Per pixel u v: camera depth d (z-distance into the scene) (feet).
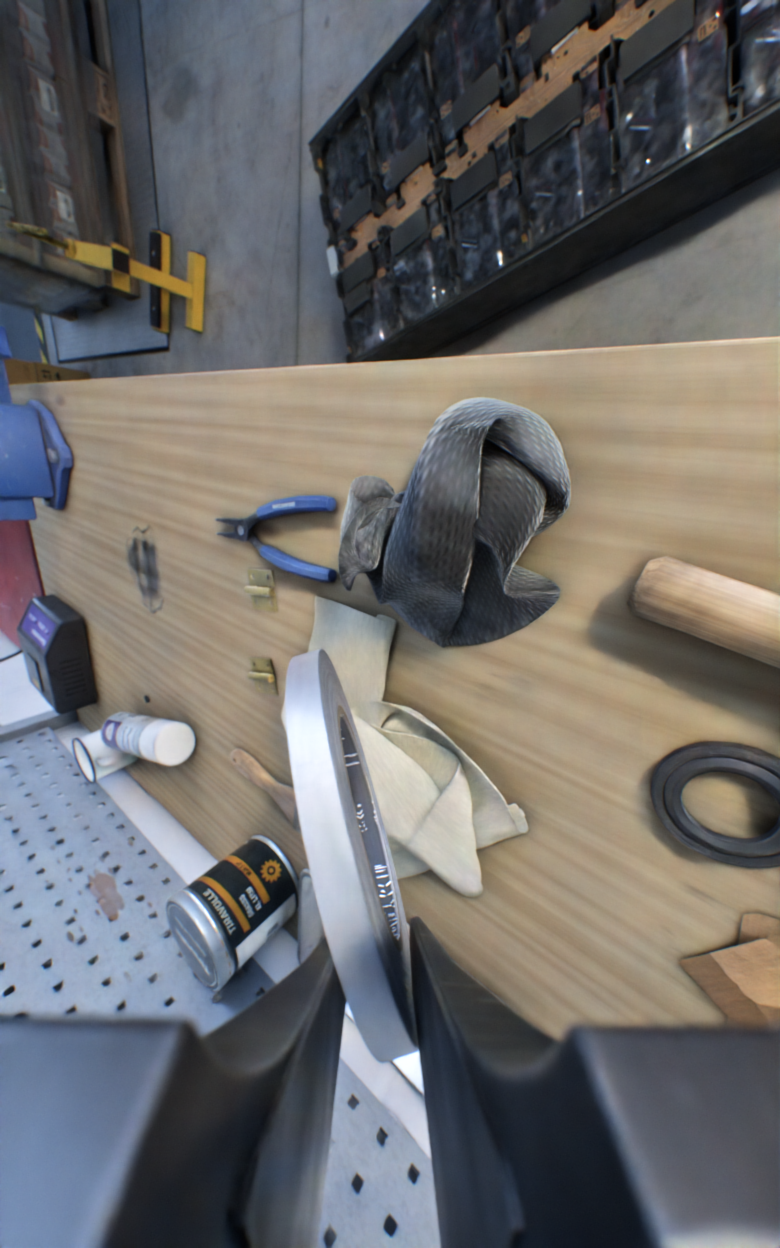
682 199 2.412
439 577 0.808
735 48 1.999
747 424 0.617
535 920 1.085
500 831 1.013
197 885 1.650
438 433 0.693
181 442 1.493
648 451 0.696
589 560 0.791
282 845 1.803
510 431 0.660
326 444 1.100
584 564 0.799
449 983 0.265
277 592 1.382
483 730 1.033
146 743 1.944
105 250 4.353
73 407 1.940
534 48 2.428
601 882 0.946
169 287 4.968
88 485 2.060
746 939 0.788
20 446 2.044
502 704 0.982
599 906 0.964
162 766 2.433
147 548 1.851
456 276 2.989
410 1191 1.273
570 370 0.732
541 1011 1.153
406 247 3.164
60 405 2.019
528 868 1.057
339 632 1.218
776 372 0.586
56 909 1.926
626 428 0.706
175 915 1.634
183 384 1.401
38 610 2.633
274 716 1.583
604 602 0.794
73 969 1.717
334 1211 1.226
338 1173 1.292
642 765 0.828
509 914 1.133
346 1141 1.355
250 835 1.966
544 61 2.443
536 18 2.413
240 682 1.669
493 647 0.959
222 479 1.405
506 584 0.791
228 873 1.692
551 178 2.567
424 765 1.169
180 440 1.493
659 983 0.924
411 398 0.924
